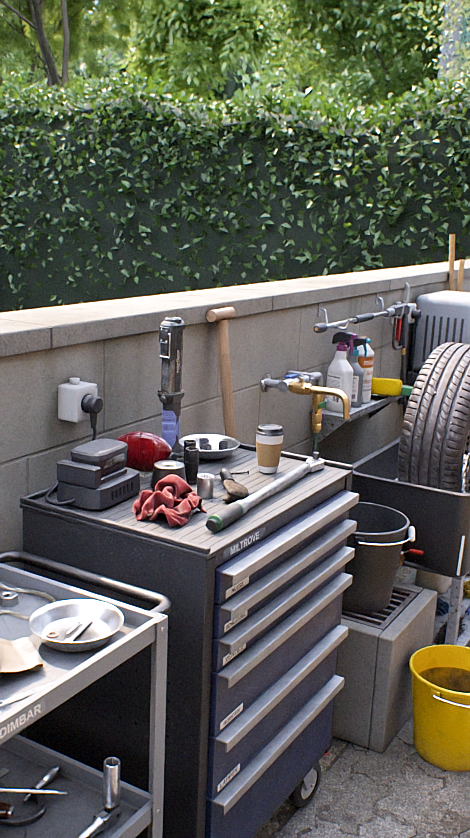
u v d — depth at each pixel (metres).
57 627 1.441
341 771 2.442
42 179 9.568
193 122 8.615
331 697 2.119
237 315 2.483
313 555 1.887
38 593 1.577
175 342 1.970
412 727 2.664
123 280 9.282
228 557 1.640
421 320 3.718
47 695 1.217
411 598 2.708
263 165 8.276
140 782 1.753
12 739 1.687
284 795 2.027
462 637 3.049
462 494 2.674
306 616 1.906
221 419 2.521
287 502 1.854
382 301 3.393
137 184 8.864
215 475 2.015
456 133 7.310
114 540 1.671
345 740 2.578
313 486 1.964
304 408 2.992
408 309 3.478
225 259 8.507
